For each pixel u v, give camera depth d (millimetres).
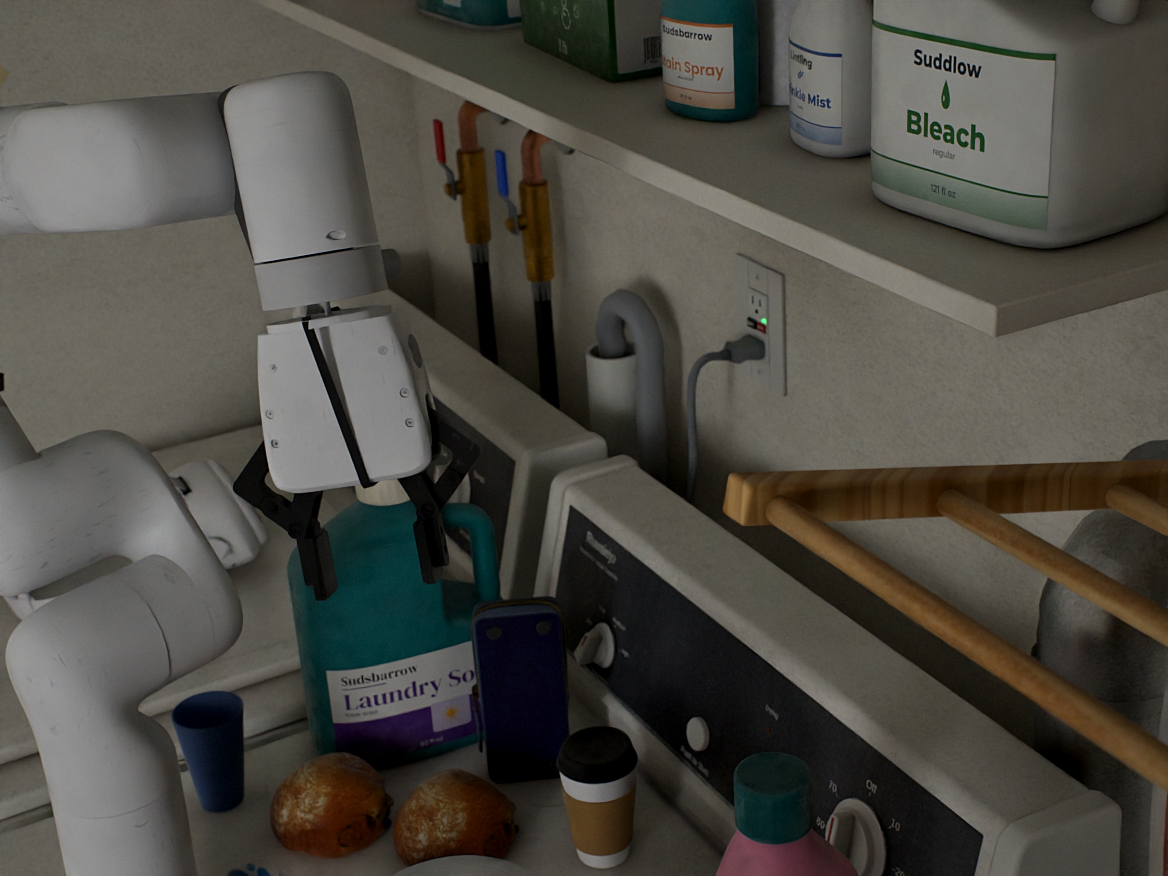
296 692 1812
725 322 1833
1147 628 791
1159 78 1067
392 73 2412
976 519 882
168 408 2428
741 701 1510
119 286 2340
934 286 1051
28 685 1330
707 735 1553
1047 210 1067
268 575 1998
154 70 2268
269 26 2316
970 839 1272
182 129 1081
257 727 1779
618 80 1528
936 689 1402
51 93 2222
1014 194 1075
